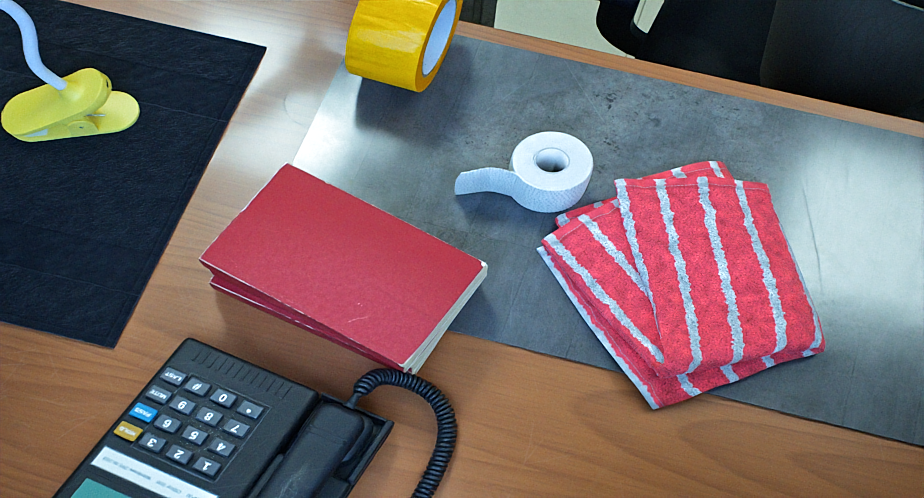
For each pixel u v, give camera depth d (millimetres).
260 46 991
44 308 880
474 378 867
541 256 909
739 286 867
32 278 891
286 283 813
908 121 977
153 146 945
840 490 835
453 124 962
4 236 906
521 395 862
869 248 919
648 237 882
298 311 806
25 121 927
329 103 968
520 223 922
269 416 816
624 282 875
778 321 850
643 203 896
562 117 967
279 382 832
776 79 1249
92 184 928
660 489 833
